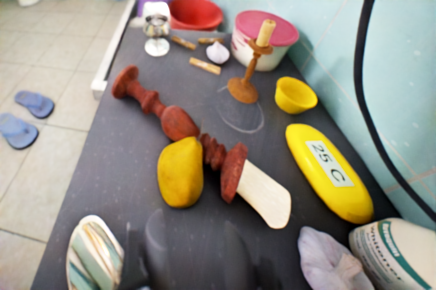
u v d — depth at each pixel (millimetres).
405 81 230
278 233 220
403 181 181
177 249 214
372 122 194
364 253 191
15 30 1452
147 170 276
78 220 237
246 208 239
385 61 252
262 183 221
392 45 245
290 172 267
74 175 276
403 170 228
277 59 394
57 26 1471
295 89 352
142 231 226
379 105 257
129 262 93
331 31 338
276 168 271
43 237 548
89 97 929
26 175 674
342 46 316
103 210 243
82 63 1125
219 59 422
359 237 199
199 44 502
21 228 565
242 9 769
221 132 315
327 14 349
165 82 405
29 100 913
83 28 1431
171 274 200
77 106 891
